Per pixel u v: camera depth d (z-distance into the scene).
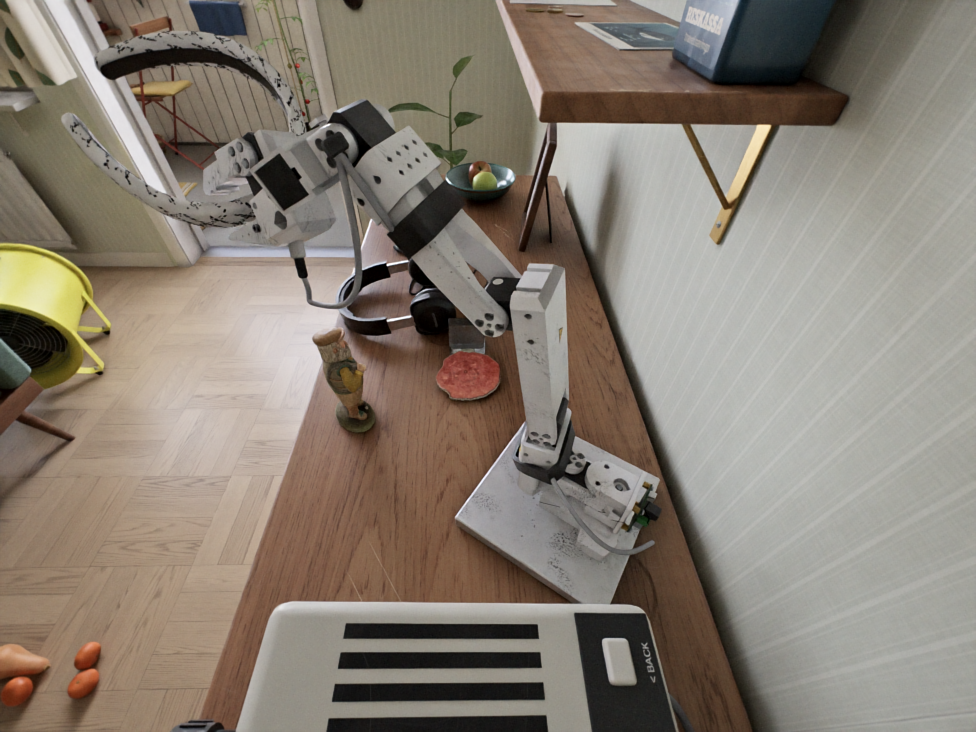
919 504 0.228
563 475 0.369
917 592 0.230
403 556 0.415
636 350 0.617
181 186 2.775
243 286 2.033
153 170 1.884
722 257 0.406
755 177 0.359
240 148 0.268
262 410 1.515
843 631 0.275
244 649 0.360
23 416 1.283
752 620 0.364
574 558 0.399
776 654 0.335
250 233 0.316
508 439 0.513
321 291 2.016
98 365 1.655
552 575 0.388
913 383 0.231
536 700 0.241
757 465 0.357
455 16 1.455
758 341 0.355
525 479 0.400
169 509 1.253
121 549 1.171
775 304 0.335
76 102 1.621
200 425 1.465
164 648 1.013
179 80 2.776
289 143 0.237
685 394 0.476
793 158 0.317
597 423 0.532
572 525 0.420
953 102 0.212
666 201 0.522
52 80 1.385
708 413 0.430
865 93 0.259
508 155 1.787
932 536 0.222
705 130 0.435
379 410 0.541
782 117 0.275
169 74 2.961
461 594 0.392
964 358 0.207
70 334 1.424
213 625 1.048
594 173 0.825
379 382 0.574
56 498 1.272
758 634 0.356
